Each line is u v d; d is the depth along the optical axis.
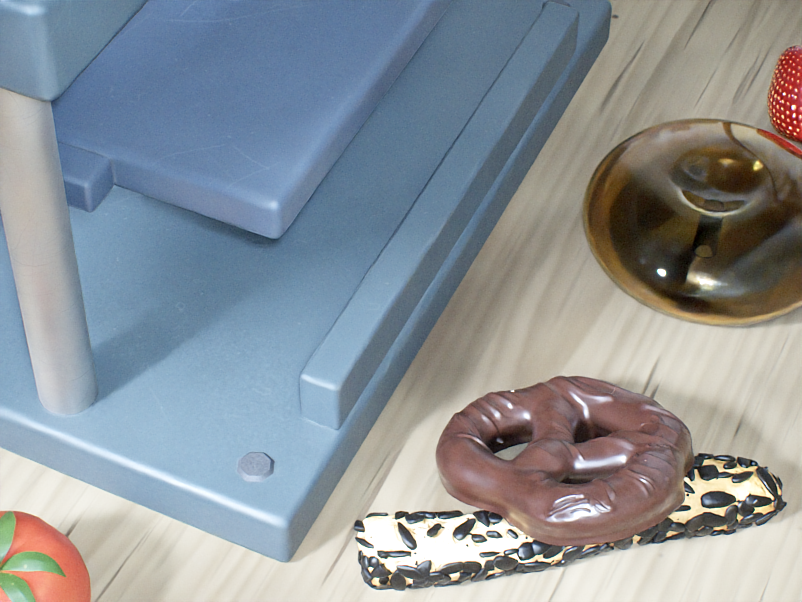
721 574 0.629
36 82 0.511
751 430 0.675
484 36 0.798
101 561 0.631
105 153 0.601
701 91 0.814
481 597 0.622
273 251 0.703
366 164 0.738
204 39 0.640
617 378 0.693
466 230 0.713
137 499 0.642
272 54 0.634
